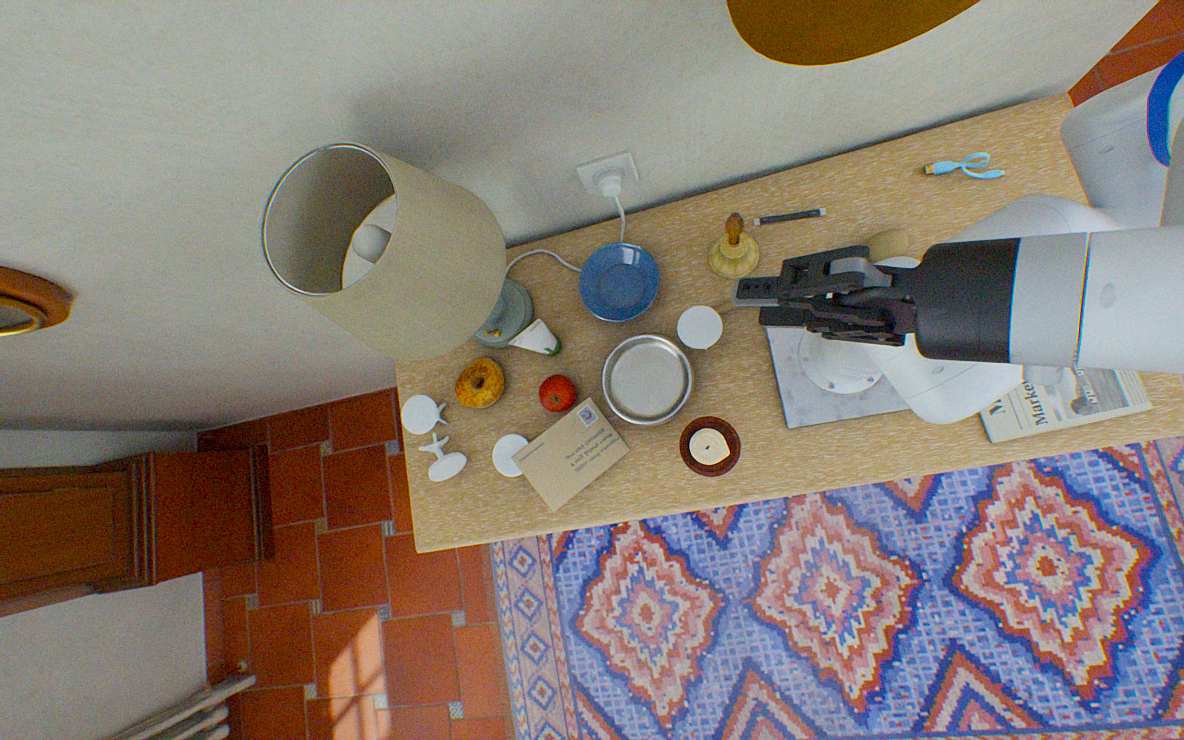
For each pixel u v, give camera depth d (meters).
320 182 0.599
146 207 0.676
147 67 0.476
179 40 0.456
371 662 1.985
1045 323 0.270
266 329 1.187
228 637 2.154
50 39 0.435
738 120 0.722
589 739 1.750
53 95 0.488
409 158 0.674
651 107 0.661
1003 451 0.727
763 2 0.433
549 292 0.927
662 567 1.768
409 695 1.930
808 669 1.621
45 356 1.109
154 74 0.485
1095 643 1.458
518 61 0.548
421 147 0.657
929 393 0.486
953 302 0.294
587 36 0.532
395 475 2.067
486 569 1.924
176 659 1.976
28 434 1.698
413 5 0.463
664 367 0.831
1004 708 1.488
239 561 2.013
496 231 0.654
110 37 0.442
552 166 0.751
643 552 1.790
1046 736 1.457
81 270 0.798
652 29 0.538
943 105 0.778
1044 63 0.720
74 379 1.288
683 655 1.715
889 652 1.575
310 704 2.023
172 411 1.800
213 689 1.972
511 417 0.912
